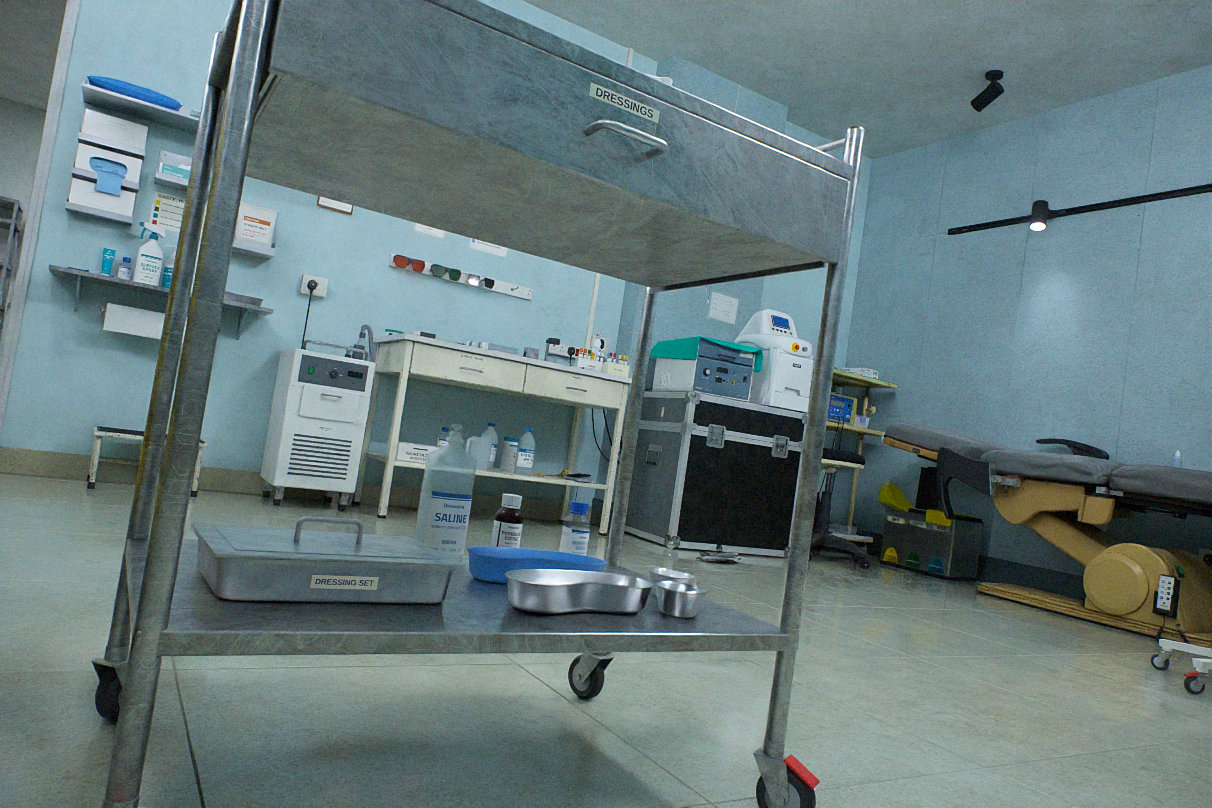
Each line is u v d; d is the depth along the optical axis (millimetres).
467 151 844
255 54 693
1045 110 4621
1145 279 4035
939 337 4997
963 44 4072
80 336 3308
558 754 1157
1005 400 4568
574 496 4528
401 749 1094
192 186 1060
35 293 3226
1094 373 4176
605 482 4514
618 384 4063
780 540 4206
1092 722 1779
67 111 3261
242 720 1114
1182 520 3742
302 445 3384
